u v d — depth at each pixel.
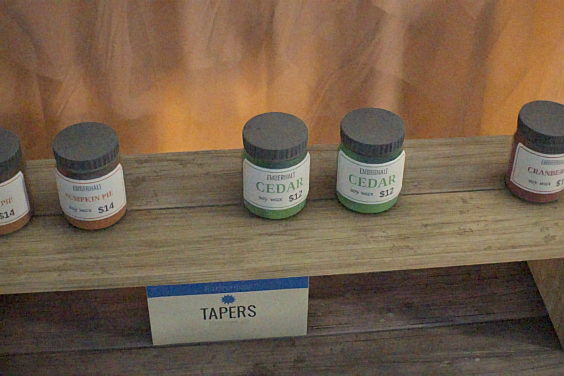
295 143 1.006
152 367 1.149
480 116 1.311
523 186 1.078
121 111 1.226
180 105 1.237
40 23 1.138
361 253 1.023
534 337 1.192
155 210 1.075
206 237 1.040
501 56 1.252
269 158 1.006
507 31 1.227
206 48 1.184
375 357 1.166
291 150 1.003
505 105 1.301
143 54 1.192
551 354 1.169
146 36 1.177
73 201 1.014
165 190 1.103
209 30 1.171
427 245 1.034
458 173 1.135
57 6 1.134
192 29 1.159
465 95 1.270
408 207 1.084
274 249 1.026
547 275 1.221
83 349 1.170
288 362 1.159
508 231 1.053
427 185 1.116
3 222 1.018
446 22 1.197
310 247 1.029
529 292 1.255
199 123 1.250
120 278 0.993
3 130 1.020
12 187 1.000
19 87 1.195
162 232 1.046
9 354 1.163
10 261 1.005
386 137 1.016
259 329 1.177
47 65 1.175
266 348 1.176
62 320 1.206
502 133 1.330
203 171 1.132
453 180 1.124
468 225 1.060
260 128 1.027
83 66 1.190
